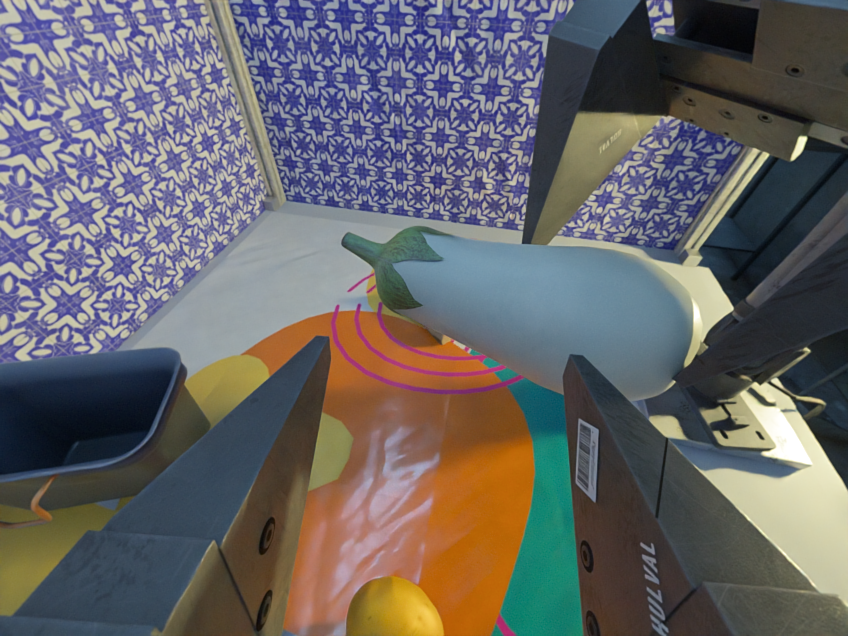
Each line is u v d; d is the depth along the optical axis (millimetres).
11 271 413
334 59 651
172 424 367
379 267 173
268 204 848
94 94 466
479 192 778
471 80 630
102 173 491
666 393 499
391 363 542
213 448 86
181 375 369
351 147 764
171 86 571
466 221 836
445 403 495
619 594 89
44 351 457
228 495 76
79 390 382
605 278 140
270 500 89
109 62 478
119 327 550
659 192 701
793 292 95
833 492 427
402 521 389
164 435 350
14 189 404
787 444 449
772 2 88
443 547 373
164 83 559
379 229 814
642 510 82
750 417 464
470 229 825
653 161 664
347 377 522
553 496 412
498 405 495
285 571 103
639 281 138
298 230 803
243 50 672
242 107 722
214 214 704
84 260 486
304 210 869
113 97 489
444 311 163
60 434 421
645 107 150
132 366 377
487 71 616
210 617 67
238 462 83
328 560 363
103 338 528
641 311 133
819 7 82
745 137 139
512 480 423
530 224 173
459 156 730
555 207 167
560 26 127
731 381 446
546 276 147
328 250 750
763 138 133
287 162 822
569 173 154
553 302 142
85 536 65
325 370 129
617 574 90
